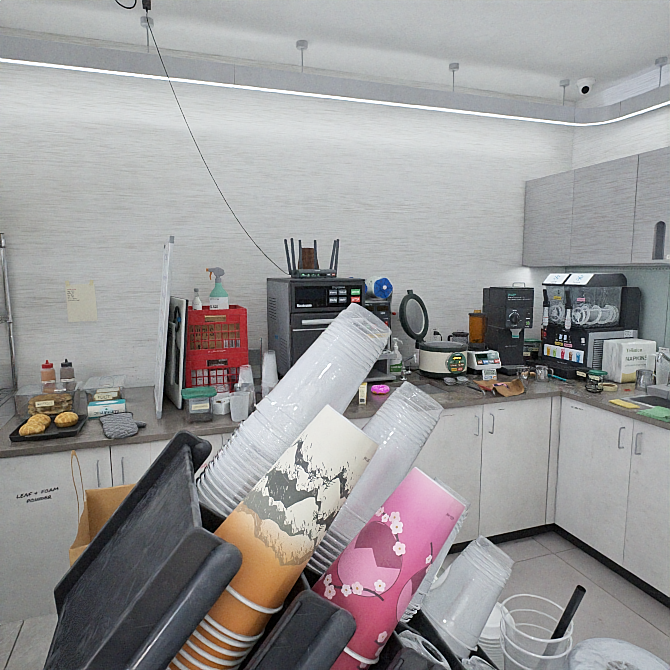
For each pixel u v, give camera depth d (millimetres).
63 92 2642
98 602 450
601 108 3300
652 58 2950
